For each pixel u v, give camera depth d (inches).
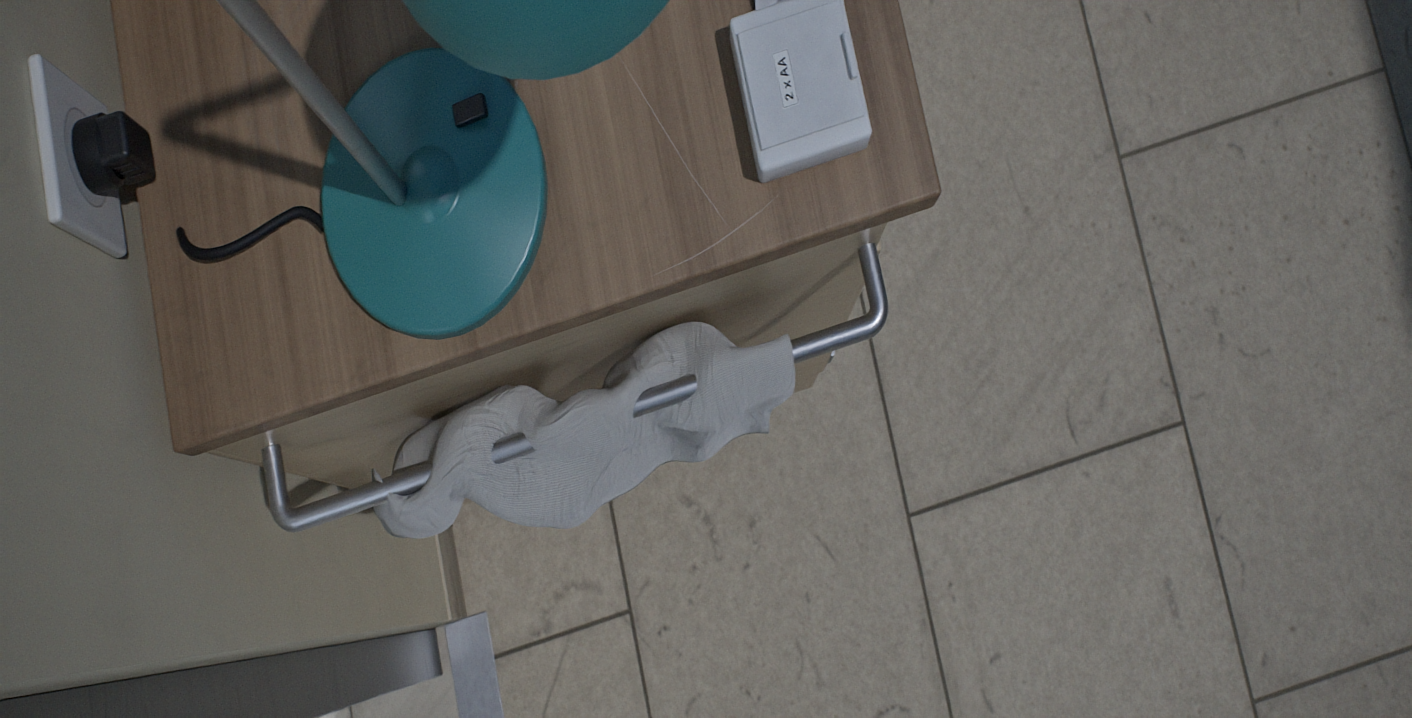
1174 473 65.63
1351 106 67.83
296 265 31.64
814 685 64.69
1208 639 64.56
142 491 30.82
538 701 64.88
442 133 31.05
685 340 35.36
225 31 32.44
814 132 30.61
